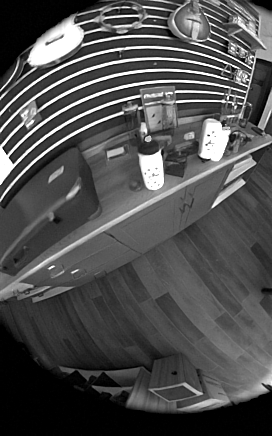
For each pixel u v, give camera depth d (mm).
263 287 863
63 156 350
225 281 955
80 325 547
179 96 606
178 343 594
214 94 698
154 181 400
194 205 798
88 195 319
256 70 2297
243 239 1188
